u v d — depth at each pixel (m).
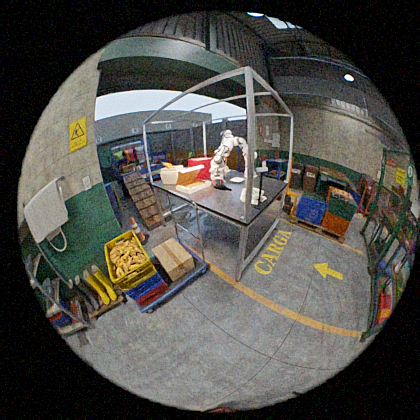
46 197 0.271
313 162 3.269
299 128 3.053
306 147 3.215
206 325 0.840
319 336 0.473
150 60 0.449
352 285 0.782
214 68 0.935
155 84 0.862
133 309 0.868
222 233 2.018
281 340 0.604
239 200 1.132
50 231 0.332
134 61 0.346
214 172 1.387
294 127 3.156
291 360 0.364
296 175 3.496
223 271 1.404
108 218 0.967
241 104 2.086
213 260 1.557
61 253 0.493
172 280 1.086
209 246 1.778
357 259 1.080
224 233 2.017
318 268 1.223
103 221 0.926
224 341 0.690
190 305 1.025
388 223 0.617
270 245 1.721
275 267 1.383
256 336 0.702
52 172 0.318
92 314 0.527
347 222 1.345
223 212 0.962
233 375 0.350
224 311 0.971
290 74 2.012
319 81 1.458
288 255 1.518
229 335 0.745
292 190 3.606
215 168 1.356
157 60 0.495
